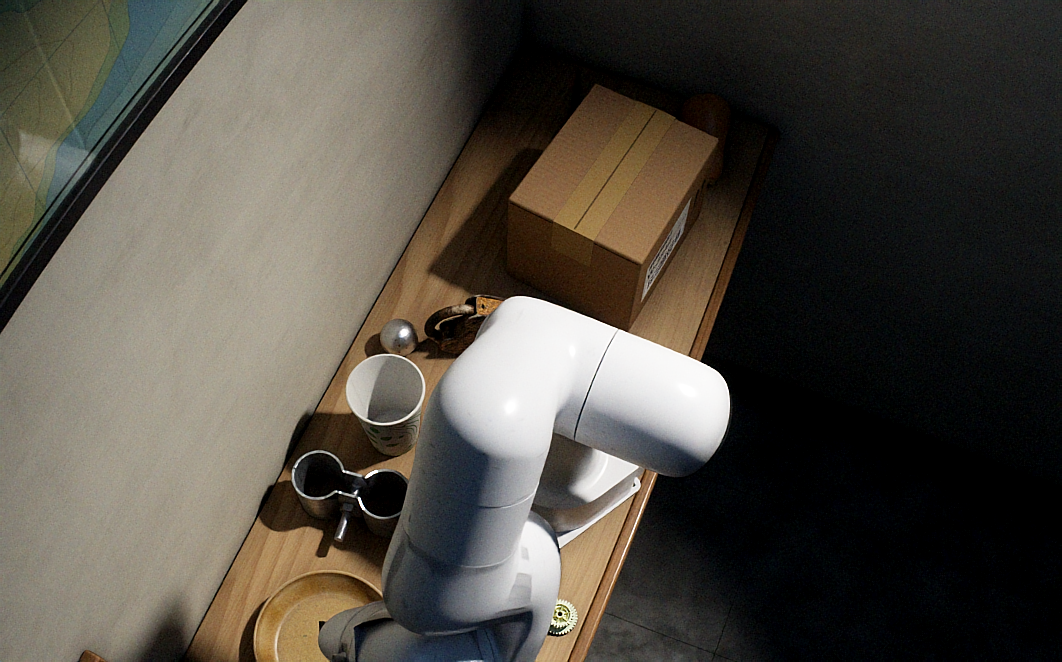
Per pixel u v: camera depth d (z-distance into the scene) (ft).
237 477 3.337
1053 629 5.715
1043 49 3.523
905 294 5.077
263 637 3.345
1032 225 4.289
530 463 2.039
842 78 4.128
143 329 2.446
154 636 3.090
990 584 5.880
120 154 1.994
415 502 2.132
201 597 3.369
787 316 5.663
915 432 6.050
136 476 2.657
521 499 2.090
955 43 3.710
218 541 3.358
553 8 4.494
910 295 5.065
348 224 3.508
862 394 5.973
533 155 4.408
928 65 3.863
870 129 4.290
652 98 4.576
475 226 4.224
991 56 3.675
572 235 3.640
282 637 3.382
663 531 6.097
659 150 3.797
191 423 2.878
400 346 3.827
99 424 2.388
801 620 5.811
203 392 2.887
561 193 3.696
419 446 2.105
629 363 2.201
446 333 3.892
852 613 5.823
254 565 3.522
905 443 6.170
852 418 6.194
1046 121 3.792
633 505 3.637
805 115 4.395
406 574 2.189
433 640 2.364
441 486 2.057
